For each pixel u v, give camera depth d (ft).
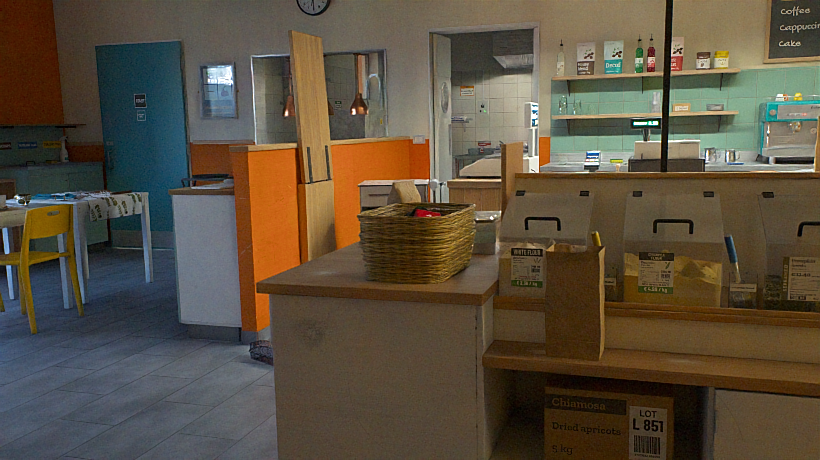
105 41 25.617
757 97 19.578
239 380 12.310
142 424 10.580
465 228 6.543
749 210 6.433
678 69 19.627
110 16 25.410
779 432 5.241
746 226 6.458
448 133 23.773
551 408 6.083
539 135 21.490
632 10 20.245
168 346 14.346
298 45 15.524
